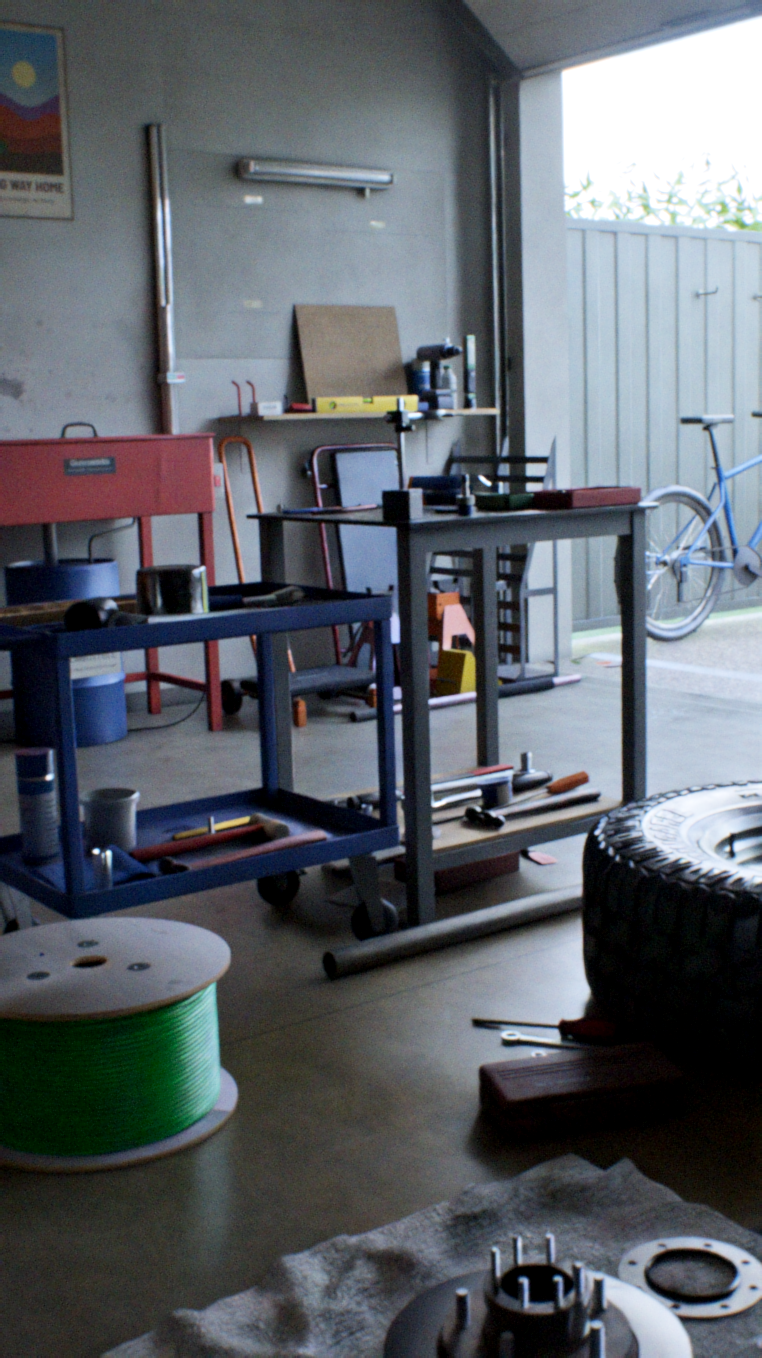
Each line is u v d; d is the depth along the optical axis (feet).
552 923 9.783
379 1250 5.746
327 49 18.110
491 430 20.253
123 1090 6.717
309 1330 5.281
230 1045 7.995
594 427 22.022
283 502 18.471
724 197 25.339
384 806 9.244
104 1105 6.697
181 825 9.887
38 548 16.680
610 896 7.829
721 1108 7.082
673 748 14.808
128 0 16.555
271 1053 7.877
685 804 8.861
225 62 17.337
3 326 16.157
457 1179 6.497
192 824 9.904
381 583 18.730
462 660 17.629
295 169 17.768
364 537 18.617
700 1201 6.241
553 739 15.395
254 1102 7.306
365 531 18.629
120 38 16.553
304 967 9.123
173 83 16.987
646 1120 6.969
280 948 9.469
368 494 18.629
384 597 9.022
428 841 9.664
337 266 18.543
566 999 8.491
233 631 8.437
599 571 22.399
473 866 10.652
